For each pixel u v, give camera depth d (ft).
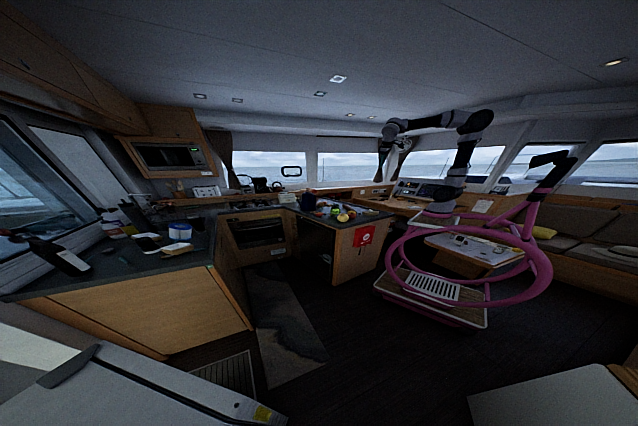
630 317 4.429
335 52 2.722
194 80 3.432
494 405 2.399
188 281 2.610
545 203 6.641
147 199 5.474
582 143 5.738
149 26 2.164
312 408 2.840
